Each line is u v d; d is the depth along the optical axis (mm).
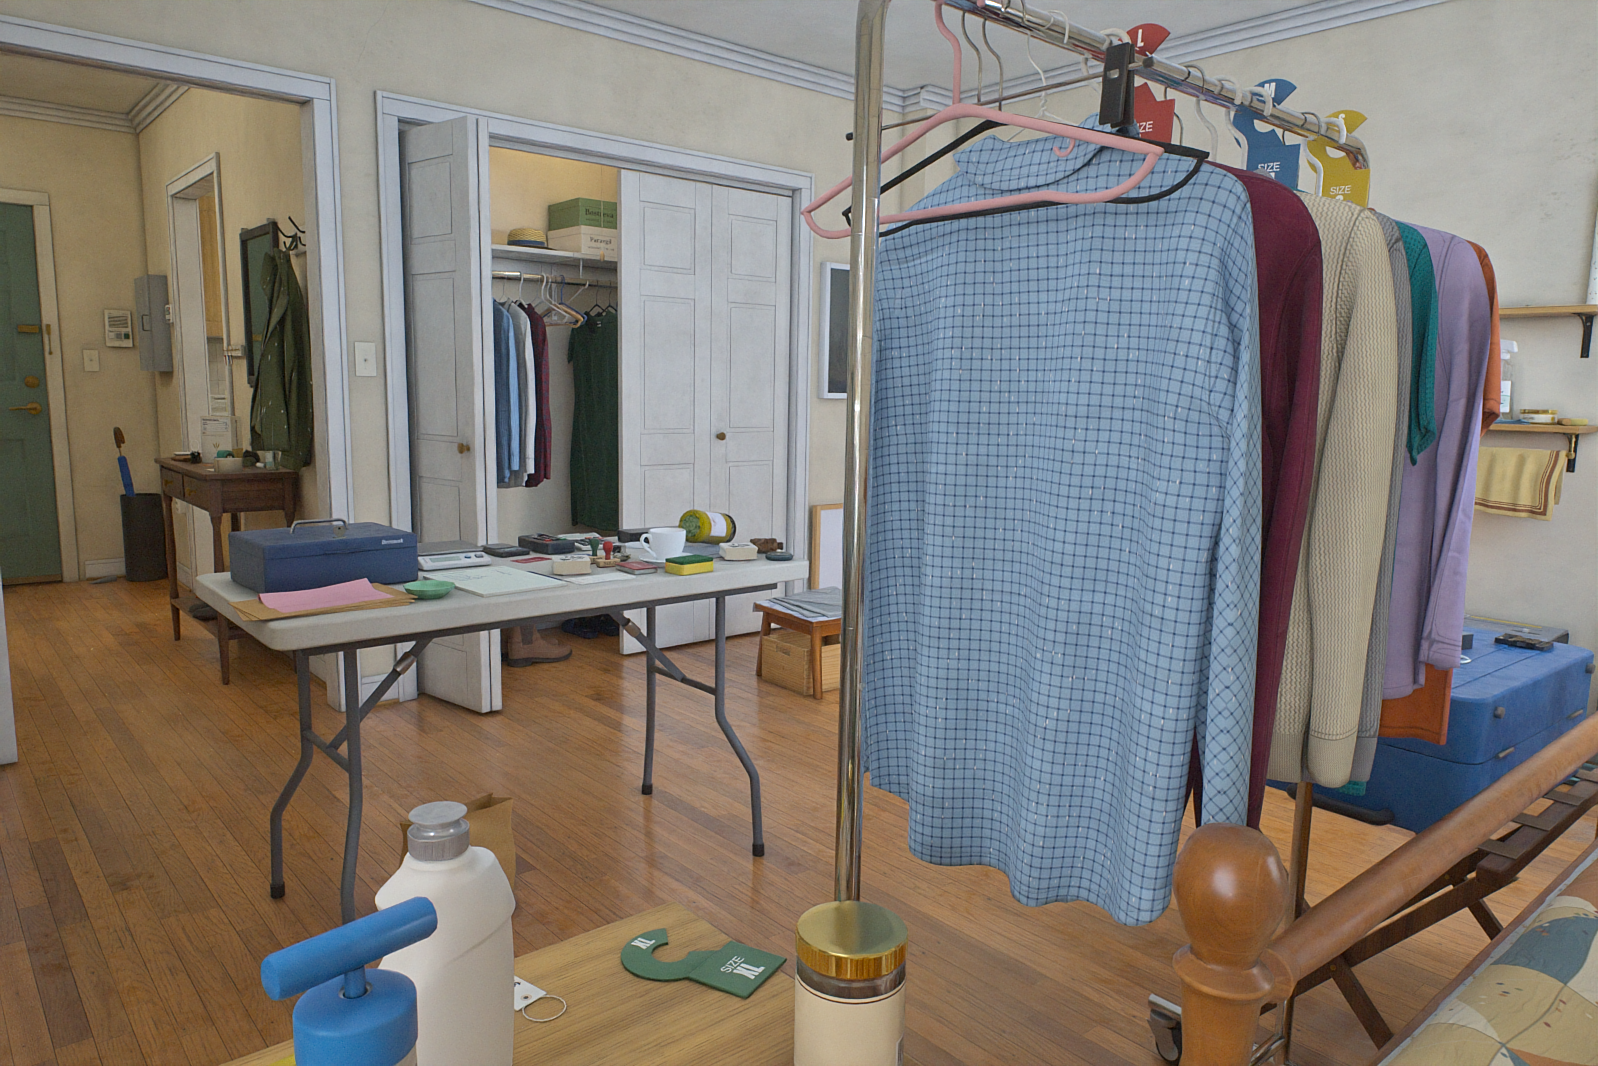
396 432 3709
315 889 2424
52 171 5638
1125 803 993
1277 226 966
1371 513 1072
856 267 895
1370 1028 1705
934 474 1137
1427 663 1379
